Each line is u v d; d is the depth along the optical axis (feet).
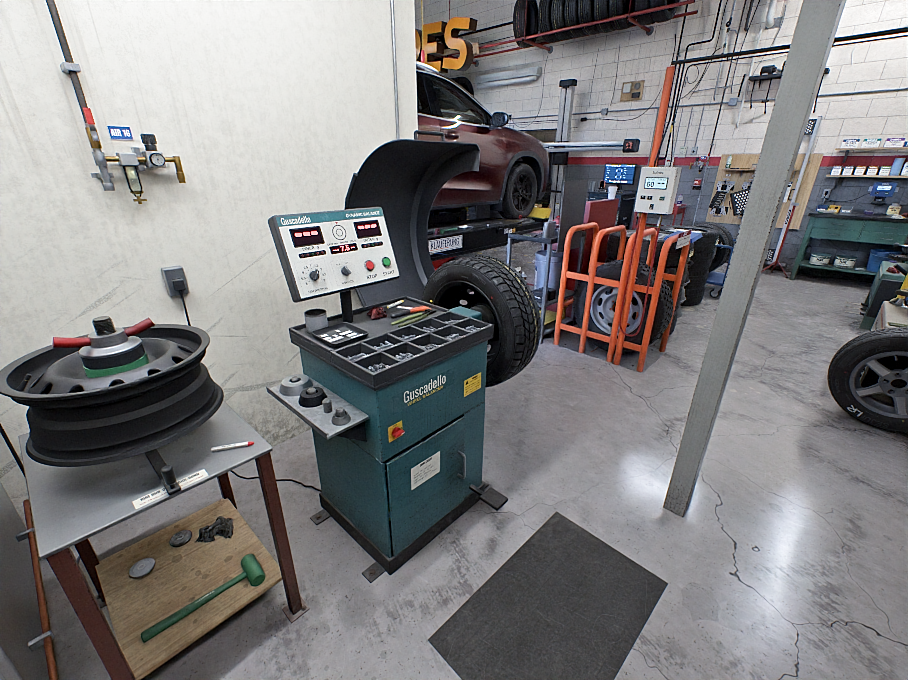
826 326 13.625
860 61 16.995
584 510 6.339
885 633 4.739
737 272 4.859
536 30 24.574
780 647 4.584
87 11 4.522
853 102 17.436
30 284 4.777
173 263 5.733
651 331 10.533
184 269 5.849
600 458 7.455
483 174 16.344
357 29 6.693
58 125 4.595
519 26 23.237
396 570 5.378
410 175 7.499
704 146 21.336
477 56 27.541
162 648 3.995
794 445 7.856
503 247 25.817
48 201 4.699
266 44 5.824
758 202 4.543
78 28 4.508
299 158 6.582
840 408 9.062
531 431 8.184
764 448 7.764
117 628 4.163
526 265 21.359
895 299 9.685
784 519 6.222
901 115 16.669
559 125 24.784
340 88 6.753
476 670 4.310
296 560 5.512
